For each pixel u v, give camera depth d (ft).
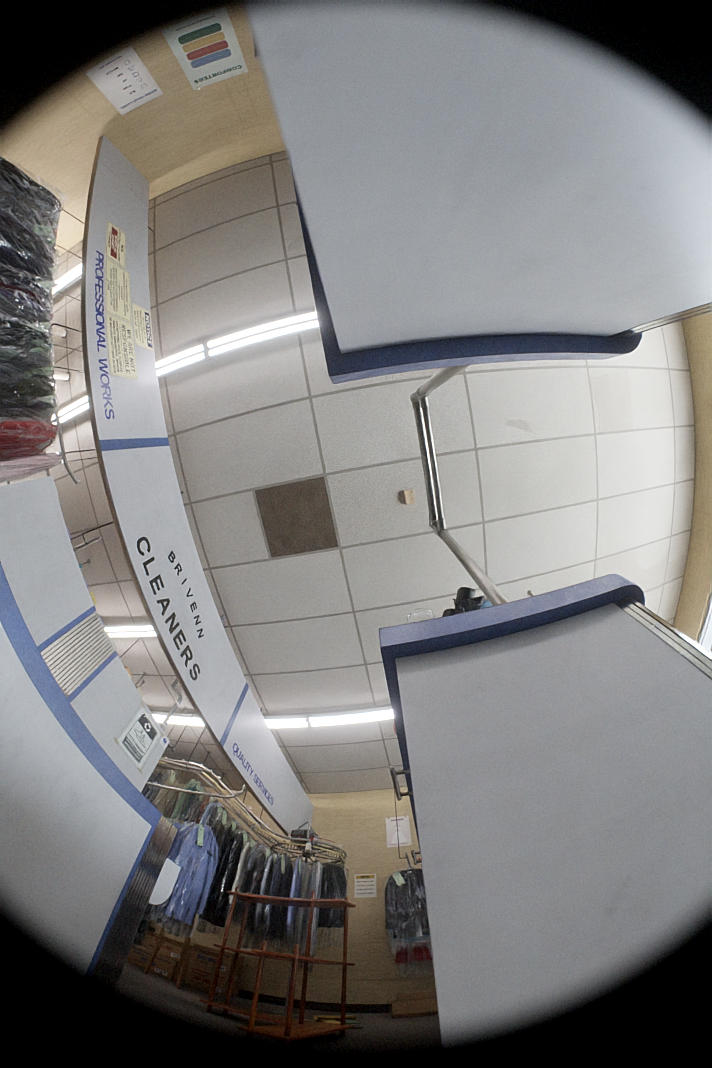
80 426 7.574
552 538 8.370
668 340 6.669
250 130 4.401
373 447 7.814
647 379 7.079
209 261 6.490
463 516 8.231
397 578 8.670
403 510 8.200
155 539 6.135
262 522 8.308
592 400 7.356
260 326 6.769
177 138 3.854
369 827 9.528
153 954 2.518
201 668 6.766
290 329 6.792
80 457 7.816
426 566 8.579
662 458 7.684
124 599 9.014
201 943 4.212
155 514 6.263
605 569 8.634
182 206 5.904
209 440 7.763
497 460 7.854
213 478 8.014
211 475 7.993
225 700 7.381
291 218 6.218
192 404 7.519
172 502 7.002
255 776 7.463
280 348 7.196
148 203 5.750
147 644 9.455
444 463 7.895
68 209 4.324
